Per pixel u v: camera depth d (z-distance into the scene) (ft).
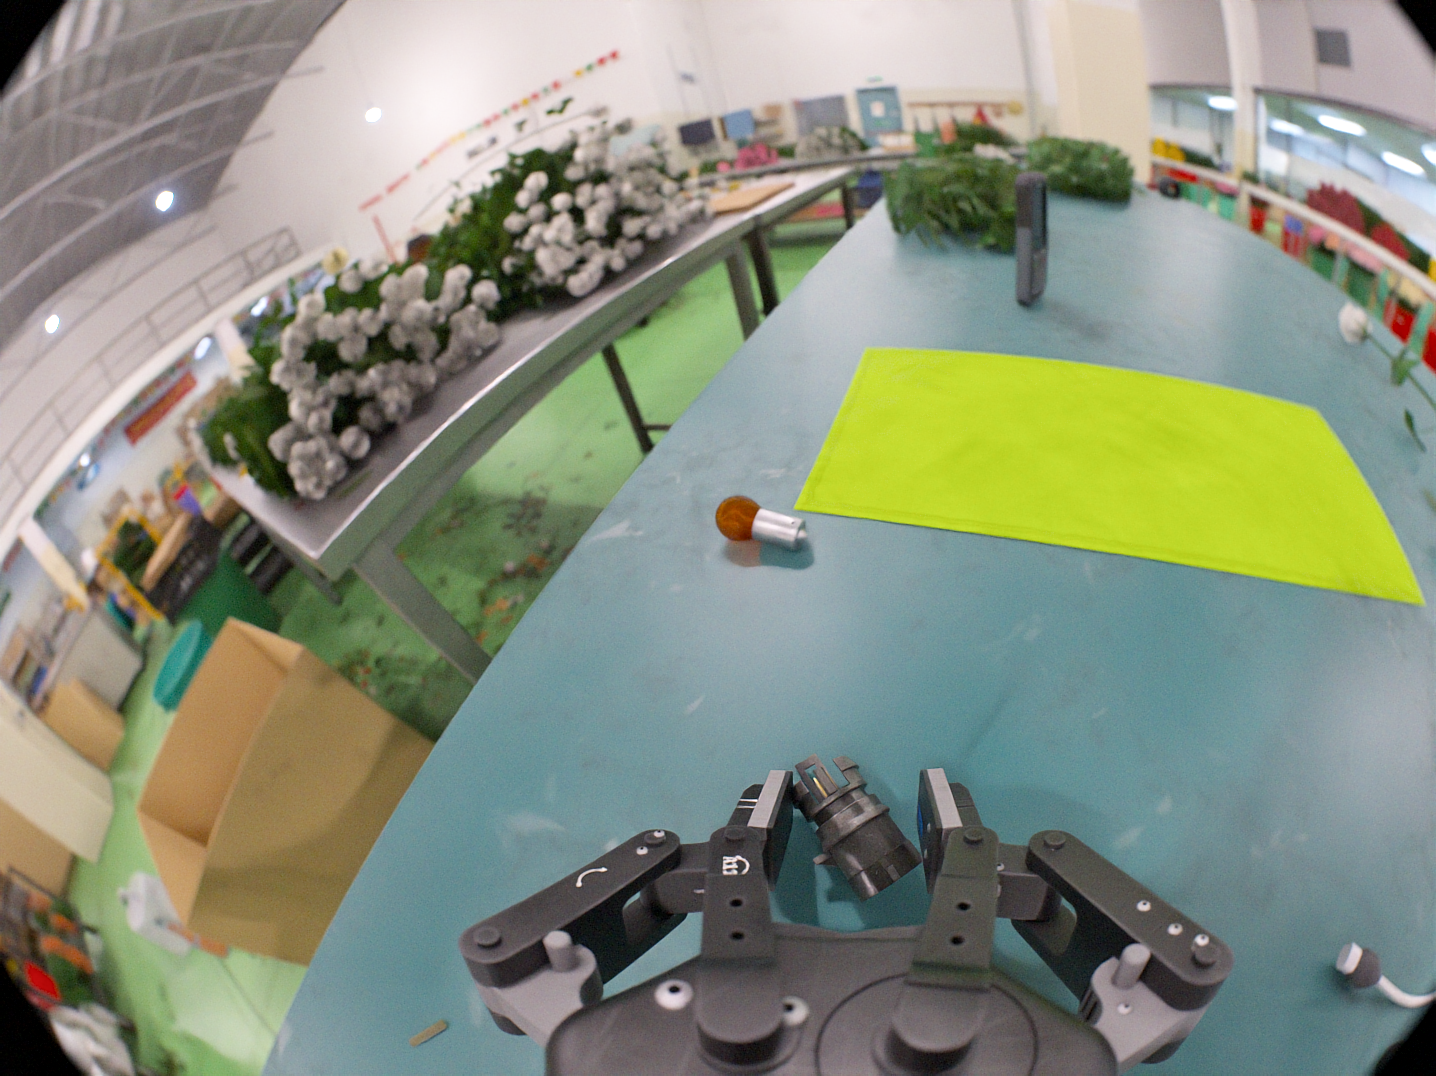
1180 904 0.244
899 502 0.768
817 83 24.780
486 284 1.897
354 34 13.588
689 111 21.472
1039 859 0.236
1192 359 0.871
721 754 0.541
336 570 1.127
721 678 0.619
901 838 0.372
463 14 13.931
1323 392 0.634
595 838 0.488
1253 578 0.454
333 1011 0.282
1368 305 5.068
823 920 0.375
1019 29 16.770
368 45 14.515
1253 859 0.226
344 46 14.142
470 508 6.158
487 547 5.395
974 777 0.442
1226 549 0.504
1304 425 0.592
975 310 1.265
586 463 6.177
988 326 1.172
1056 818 0.376
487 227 2.123
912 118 24.967
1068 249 1.643
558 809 0.523
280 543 4.533
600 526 0.914
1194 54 14.677
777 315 1.519
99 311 14.809
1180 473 0.636
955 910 0.194
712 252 2.770
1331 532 0.416
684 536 0.837
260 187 22.448
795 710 0.562
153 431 19.638
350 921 0.402
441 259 2.769
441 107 18.682
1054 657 0.509
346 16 12.273
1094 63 5.306
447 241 2.702
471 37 15.195
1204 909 0.224
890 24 19.884
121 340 18.500
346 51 14.495
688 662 0.649
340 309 1.515
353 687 2.328
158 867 0.923
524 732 0.617
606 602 0.767
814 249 12.042
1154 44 16.508
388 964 0.358
